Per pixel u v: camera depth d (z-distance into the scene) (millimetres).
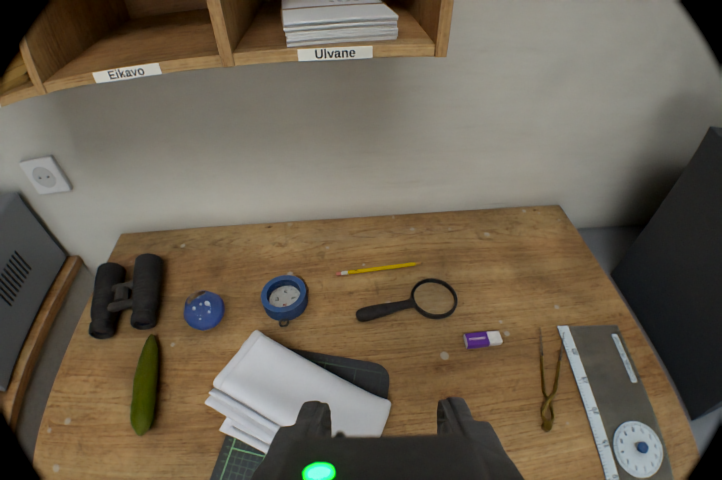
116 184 665
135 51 330
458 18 506
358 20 307
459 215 790
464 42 534
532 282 659
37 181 618
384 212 790
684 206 564
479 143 678
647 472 416
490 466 91
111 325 565
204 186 693
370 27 313
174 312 616
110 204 699
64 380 518
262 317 610
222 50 299
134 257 707
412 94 593
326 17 304
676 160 744
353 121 621
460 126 647
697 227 539
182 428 479
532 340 575
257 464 447
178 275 675
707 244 519
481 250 716
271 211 758
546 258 700
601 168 748
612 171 756
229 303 630
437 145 673
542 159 718
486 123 646
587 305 620
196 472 439
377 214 793
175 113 575
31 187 640
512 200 798
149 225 754
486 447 101
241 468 443
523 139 678
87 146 596
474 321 602
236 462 448
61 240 757
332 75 558
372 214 792
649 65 570
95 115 556
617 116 650
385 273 676
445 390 521
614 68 575
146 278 609
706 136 498
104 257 813
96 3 366
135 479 427
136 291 589
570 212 845
